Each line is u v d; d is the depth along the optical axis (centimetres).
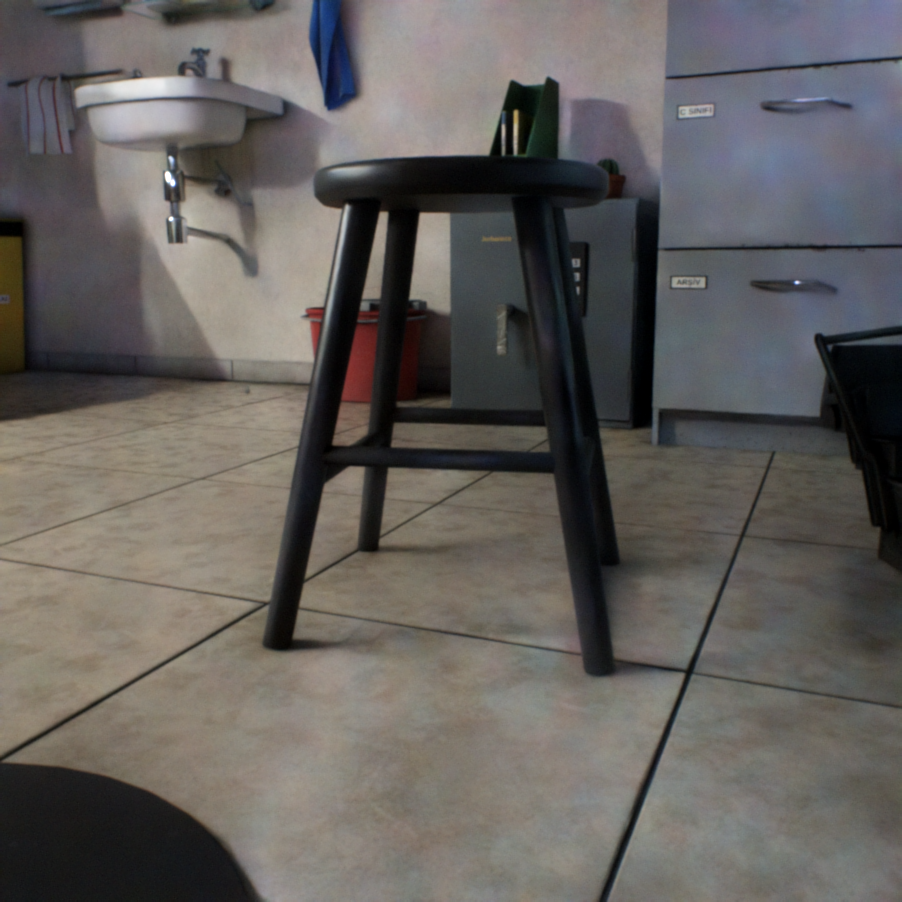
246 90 247.3
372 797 61.7
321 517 131.2
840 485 148.3
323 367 83.7
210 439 192.0
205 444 186.5
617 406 199.3
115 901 49.8
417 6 245.5
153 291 298.4
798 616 93.0
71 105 294.5
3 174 314.9
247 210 278.5
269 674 80.5
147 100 238.9
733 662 82.3
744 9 159.3
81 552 115.6
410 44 248.2
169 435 196.9
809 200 160.8
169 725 71.6
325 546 117.4
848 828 57.9
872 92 153.9
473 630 90.0
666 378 176.5
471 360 211.1
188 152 283.1
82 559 112.8
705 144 165.9
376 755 67.0
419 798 61.5
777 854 55.4
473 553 114.2
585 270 196.0
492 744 68.4
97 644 87.2
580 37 230.1
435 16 244.0
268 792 62.3
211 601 98.3
